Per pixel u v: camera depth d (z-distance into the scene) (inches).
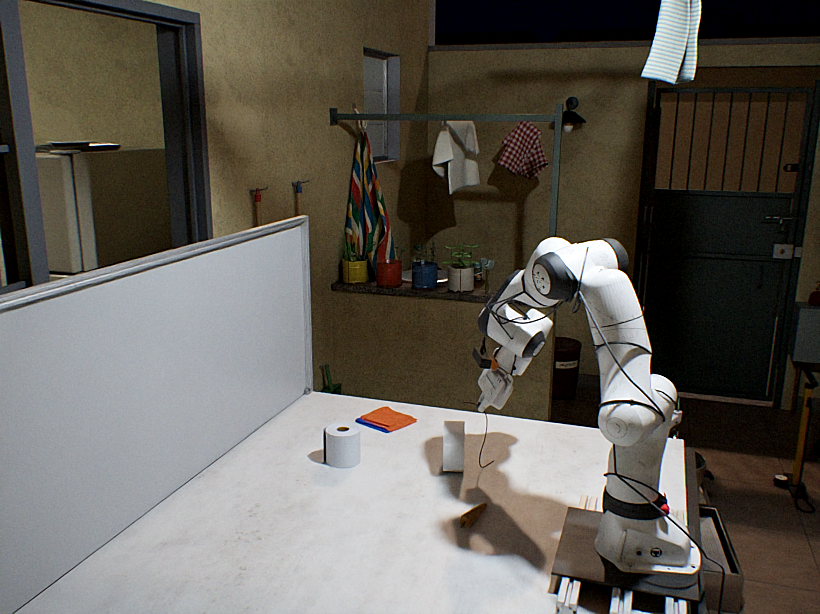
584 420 181.50
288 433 93.94
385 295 143.38
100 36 136.31
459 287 138.43
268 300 95.07
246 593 62.44
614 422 58.81
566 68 185.64
